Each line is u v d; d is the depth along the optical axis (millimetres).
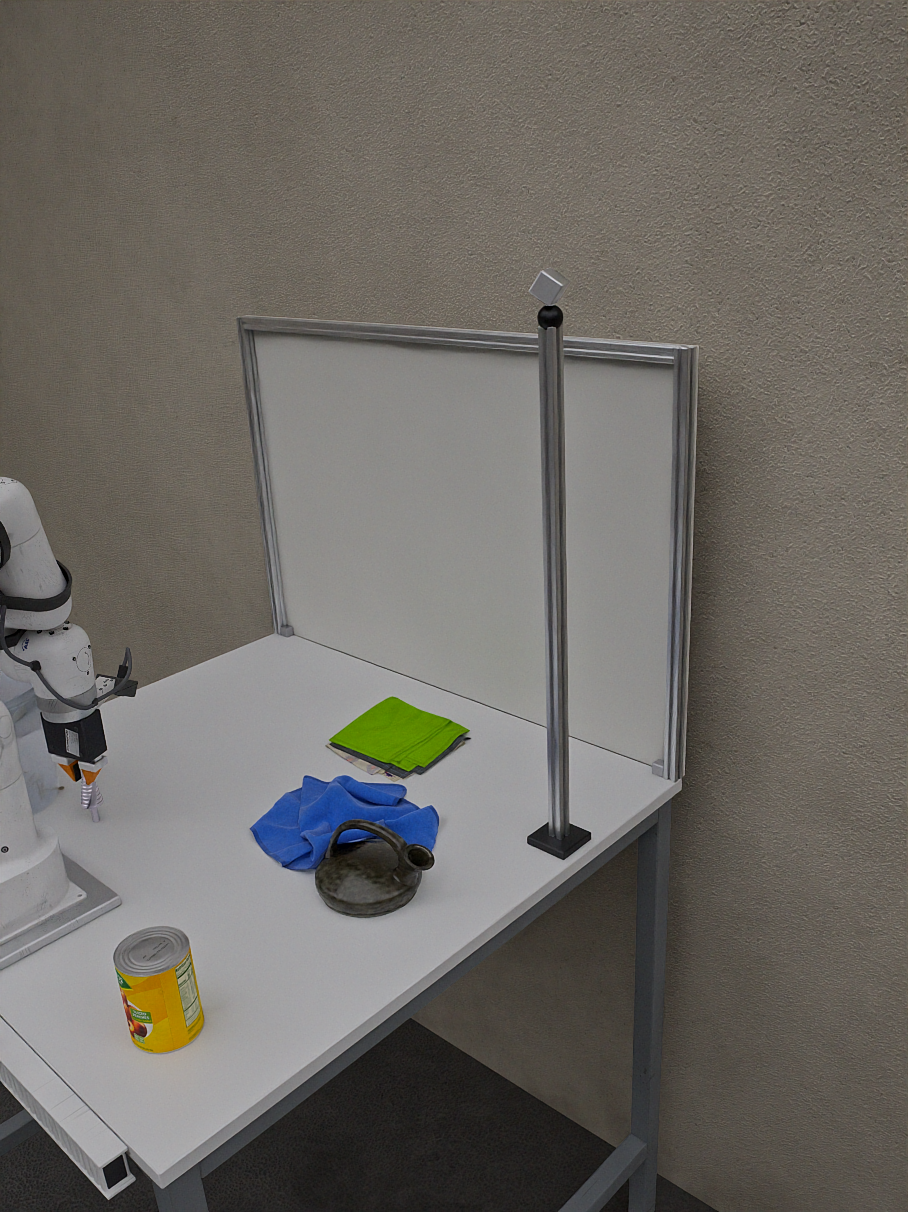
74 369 2449
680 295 1350
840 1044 1548
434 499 1673
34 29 2139
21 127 2287
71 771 1435
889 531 1260
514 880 1304
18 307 2542
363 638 1910
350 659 1936
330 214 1728
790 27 1152
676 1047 1788
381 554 1803
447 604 1728
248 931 1239
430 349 1579
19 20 2167
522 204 1469
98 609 2745
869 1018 1498
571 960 1903
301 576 1981
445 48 1472
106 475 2499
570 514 1494
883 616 1299
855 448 1257
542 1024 2020
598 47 1316
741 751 1508
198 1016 1084
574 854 1347
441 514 1673
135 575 2553
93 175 2155
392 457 1709
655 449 1364
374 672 1879
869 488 1261
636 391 1357
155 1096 1013
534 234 1471
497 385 1512
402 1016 1159
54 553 2822
